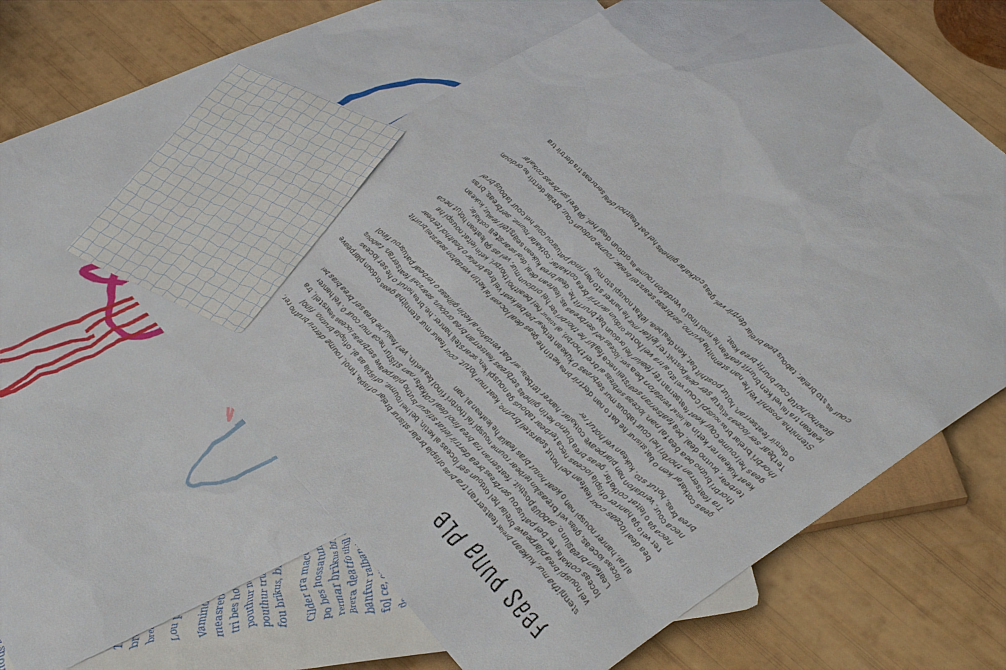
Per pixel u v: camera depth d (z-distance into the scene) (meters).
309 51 0.849
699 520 0.722
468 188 0.803
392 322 0.769
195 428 0.746
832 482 0.731
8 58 0.856
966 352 0.764
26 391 0.756
